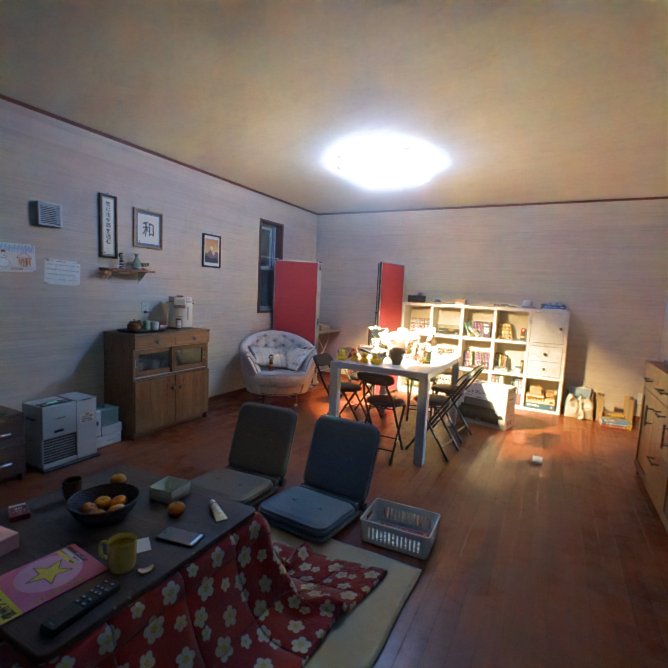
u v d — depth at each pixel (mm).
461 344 5185
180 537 1439
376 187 4600
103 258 3407
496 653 1506
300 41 1975
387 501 2337
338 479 2507
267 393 4394
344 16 1782
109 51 2137
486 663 1463
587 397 4715
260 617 1523
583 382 4887
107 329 3494
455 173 3949
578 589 1864
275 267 5385
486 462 3270
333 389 3421
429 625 1620
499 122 2771
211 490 2400
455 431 3691
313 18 1805
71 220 3159
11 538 1337
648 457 2639
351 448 2523
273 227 5517
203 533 1485
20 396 2961
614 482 3011
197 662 1285
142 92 2578
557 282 4932
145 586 1213
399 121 2830
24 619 1074
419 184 4395
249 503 2386
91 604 1110
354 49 2020
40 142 2927
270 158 3758
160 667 1203
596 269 4746
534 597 1801
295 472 2930
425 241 5601
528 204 5001
